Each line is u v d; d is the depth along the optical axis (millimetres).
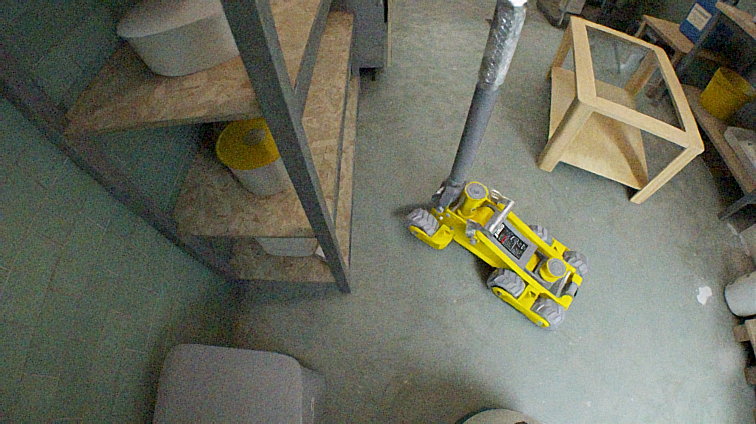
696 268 1105
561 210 1288
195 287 847
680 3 1672
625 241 1196
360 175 1405
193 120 379
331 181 777
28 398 306
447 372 974
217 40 398
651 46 1316
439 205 1113
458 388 945
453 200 1106
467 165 925
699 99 1417
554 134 1262
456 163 943
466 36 2053
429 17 2213
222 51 418
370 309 1096
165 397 523
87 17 420
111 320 516
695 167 1416
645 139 1524
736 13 956
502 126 1558
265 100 351
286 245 980
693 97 1431
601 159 1324
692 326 975
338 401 934
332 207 739
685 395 840
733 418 753
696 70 1680
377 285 1142
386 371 983
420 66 1843
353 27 1220
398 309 1094
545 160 1352
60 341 389
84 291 457
